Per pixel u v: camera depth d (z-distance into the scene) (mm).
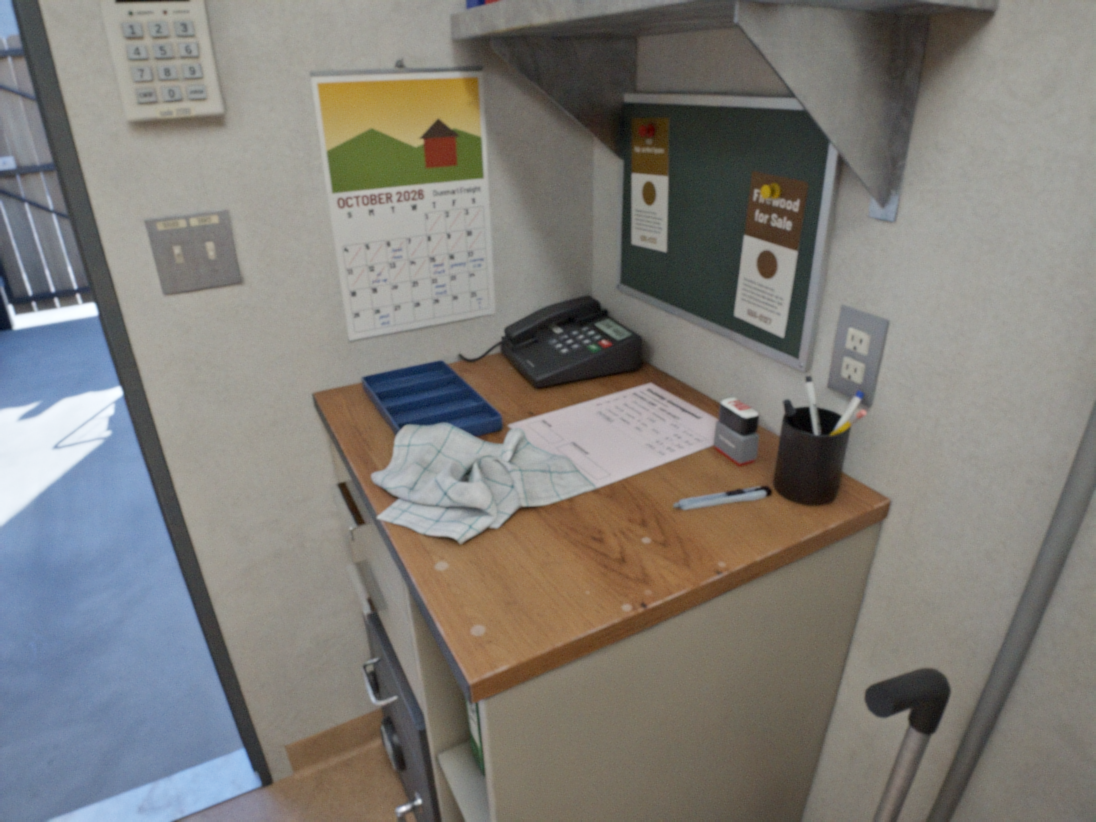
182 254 986
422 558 746
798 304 889
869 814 986
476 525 783
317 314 1124
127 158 910
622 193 1184
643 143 1099
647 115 1074
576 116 1087
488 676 598
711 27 865
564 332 1252
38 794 1424
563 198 1260
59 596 2020
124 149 904
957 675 800
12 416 3183
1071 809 697
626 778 788
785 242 883
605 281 1320
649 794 831
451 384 1159
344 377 1189
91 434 2996
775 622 811
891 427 813
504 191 1199
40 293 4461
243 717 1357
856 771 993
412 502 835
